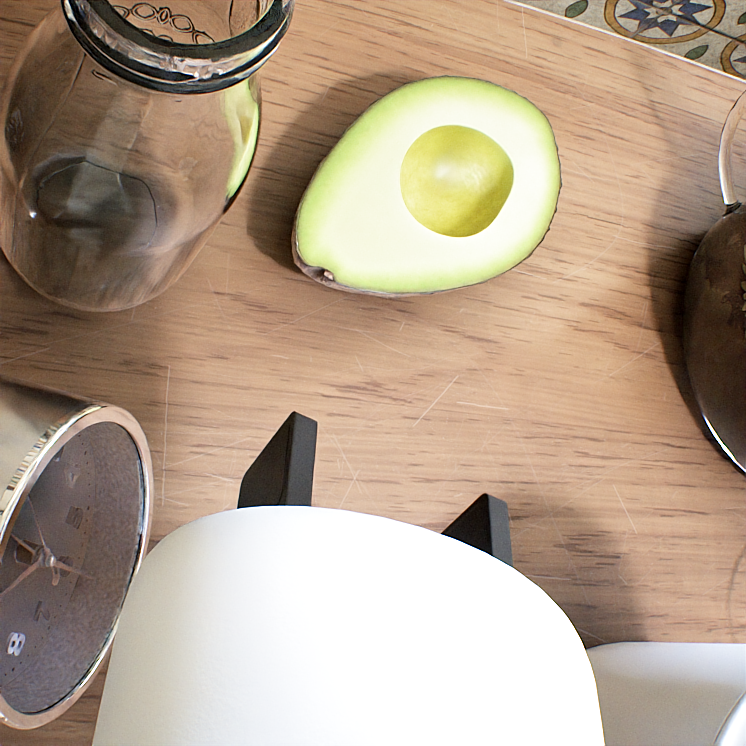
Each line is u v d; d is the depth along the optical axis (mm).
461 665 111
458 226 309
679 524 349
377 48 338
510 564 152
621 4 1150
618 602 333
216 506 288
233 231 305
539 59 364
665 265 368
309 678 104
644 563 340
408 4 347
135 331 288
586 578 330
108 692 112
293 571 115
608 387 347
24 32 291
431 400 320
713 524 355
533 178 306
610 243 360
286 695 102
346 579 115
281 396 301
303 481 140
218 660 105
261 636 107
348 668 105
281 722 99
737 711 210
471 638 115
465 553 127
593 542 333
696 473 356
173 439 286
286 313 307
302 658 105
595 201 361
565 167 359
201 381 293
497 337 334
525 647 119
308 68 326
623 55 382
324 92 327
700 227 379
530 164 307
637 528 341
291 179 316
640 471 346
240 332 300
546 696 116
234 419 295
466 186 316
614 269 358
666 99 386
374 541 121
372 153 291
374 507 306
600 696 262
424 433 317
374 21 340
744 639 352
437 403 321
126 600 124
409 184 308
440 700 106
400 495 310
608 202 363
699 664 242
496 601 122
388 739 100
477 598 120
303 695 102
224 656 106
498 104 307
